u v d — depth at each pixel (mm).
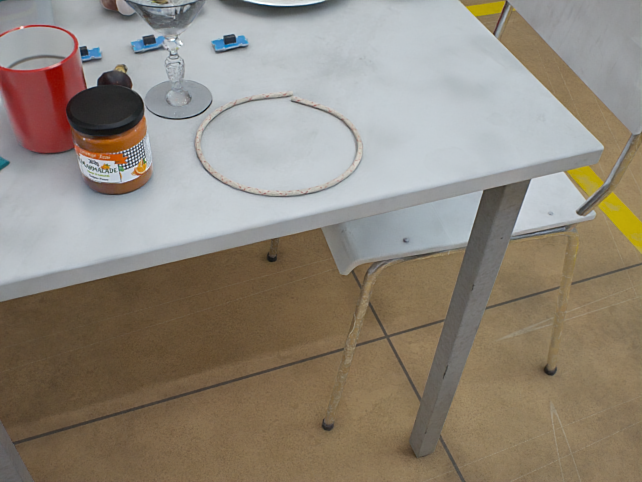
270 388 1365
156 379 1365
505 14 1268
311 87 783
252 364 1400
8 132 701
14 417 1294
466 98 784
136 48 807
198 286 1529
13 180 654
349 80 796
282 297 1521
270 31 859
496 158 715
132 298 1497
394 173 690
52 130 659
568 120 766
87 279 603
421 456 1283
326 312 1500
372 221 1056
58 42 671
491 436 1320
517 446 1309
